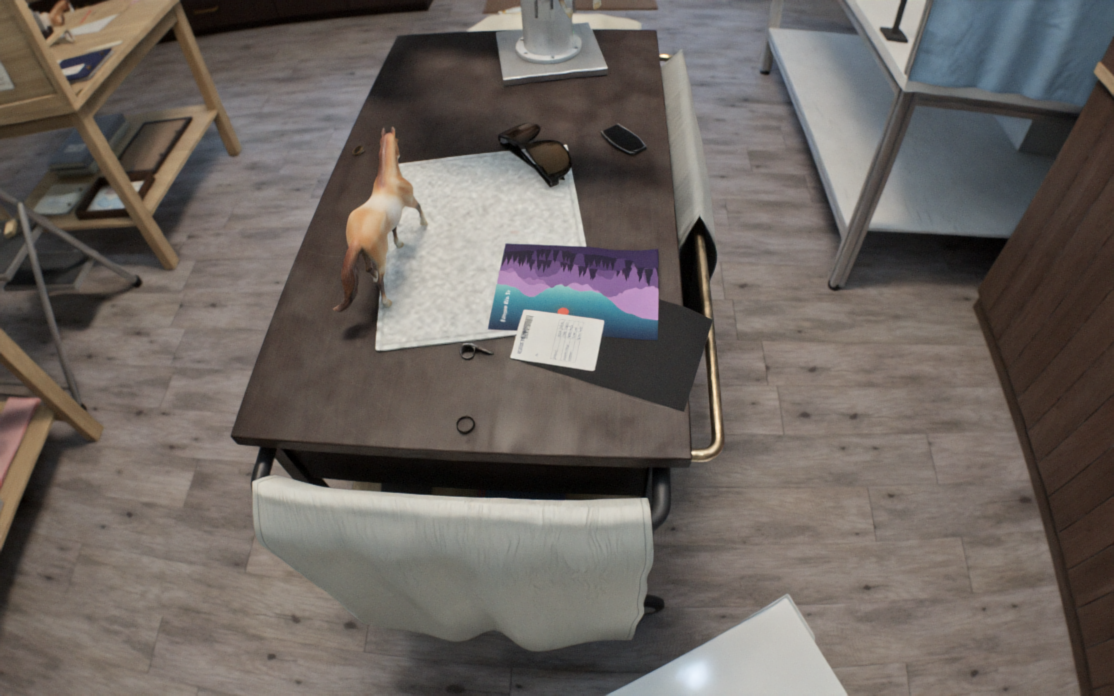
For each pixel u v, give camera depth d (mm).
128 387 1806
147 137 2186
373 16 3147
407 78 1182
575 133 1049
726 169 2276
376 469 837
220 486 1607
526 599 825
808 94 2169
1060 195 1373
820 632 1341
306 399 764
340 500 698
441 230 919
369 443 726
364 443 726
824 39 2420
